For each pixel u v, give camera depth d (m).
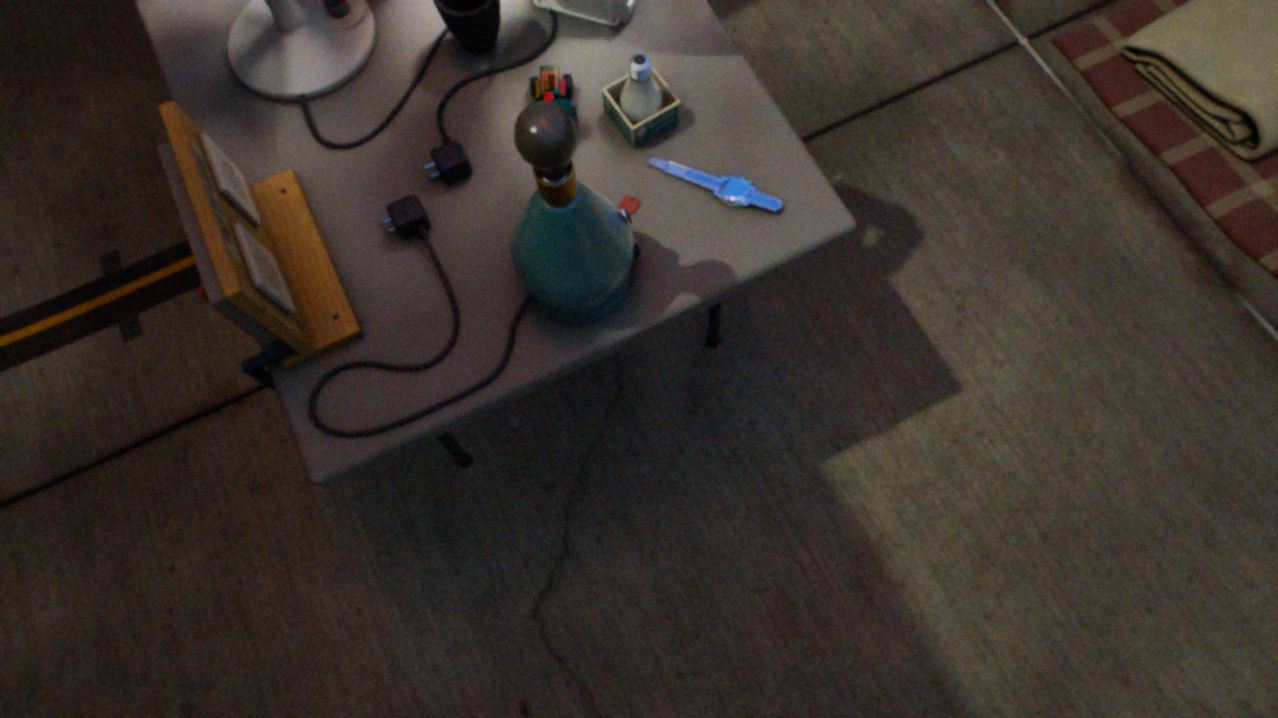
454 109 1.054
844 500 1.599
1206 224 1.778
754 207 0.993
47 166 1.920
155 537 1.616
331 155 1.036
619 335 0.943
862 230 1.798
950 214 1.805
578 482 1.627
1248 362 1.669
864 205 1.819
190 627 1.556
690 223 0.988
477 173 1.021
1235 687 1.469
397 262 0.982
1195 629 1.501
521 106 1.053
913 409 1.657
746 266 0.967
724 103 1.045
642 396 1.684
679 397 1.681
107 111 1.969
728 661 1.507
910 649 1.504
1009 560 1.552
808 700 1.480
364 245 0.991
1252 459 1.603
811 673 1.495
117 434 1.691
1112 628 1.505
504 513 1.611
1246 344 1.682
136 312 1.783
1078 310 1.719
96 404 1.715
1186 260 1.750
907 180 1.837
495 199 1.008
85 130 1.952
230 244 0.795
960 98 1.906
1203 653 1.487
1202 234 1.770
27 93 1.991
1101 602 1.521
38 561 1.608
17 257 1.840
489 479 1.635
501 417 1.678
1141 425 1.632
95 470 1.666
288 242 0.975
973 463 1.617
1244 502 1.575
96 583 1.589
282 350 0.918
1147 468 1.602
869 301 1.741
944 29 1.975
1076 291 1.734
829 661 1.501
